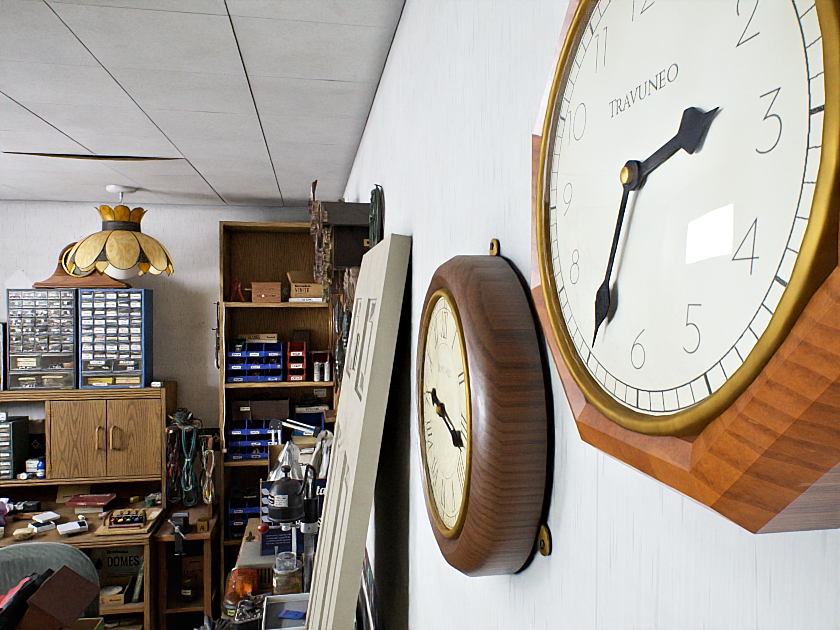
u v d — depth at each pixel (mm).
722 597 244
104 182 2710
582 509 370
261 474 3435
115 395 3056
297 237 3442
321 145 2058
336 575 1026
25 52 1278
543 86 432
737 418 159
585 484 366
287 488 1847
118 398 3060
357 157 2142
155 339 3367
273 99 1580
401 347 1106
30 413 3270
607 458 339
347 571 982
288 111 1681
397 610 1158
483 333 428
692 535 263
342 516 1092
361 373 1205
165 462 3102
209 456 3040
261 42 1226
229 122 1786
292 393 3455
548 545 415
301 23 1141
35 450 3277
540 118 299
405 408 1060
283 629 1628
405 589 1060
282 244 3429
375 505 1550
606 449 237
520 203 479
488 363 418
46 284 3041
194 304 3397
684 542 269
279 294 3170
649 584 297
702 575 257
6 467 3035
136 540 2770
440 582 775
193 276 3393
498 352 418
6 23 1143
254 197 3130
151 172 2465
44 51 1273
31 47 1253
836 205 132
